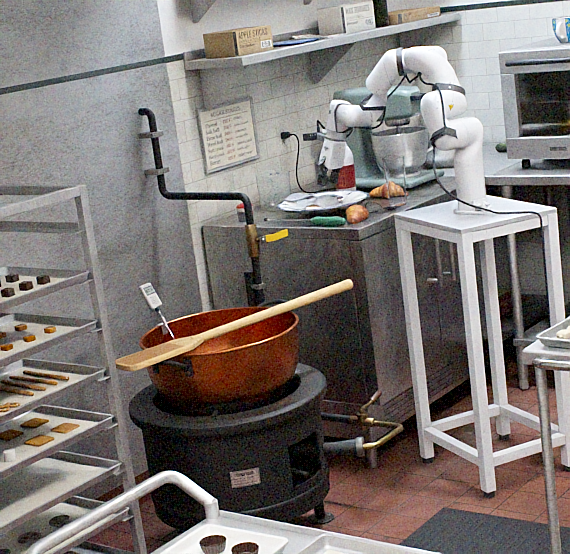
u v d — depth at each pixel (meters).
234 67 4.538
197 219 4.666
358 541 2.013
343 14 4.995
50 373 3.456
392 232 4.421
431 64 4.154
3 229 3.440
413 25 5.286
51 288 3.207
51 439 3.323
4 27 3.910
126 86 4.340
